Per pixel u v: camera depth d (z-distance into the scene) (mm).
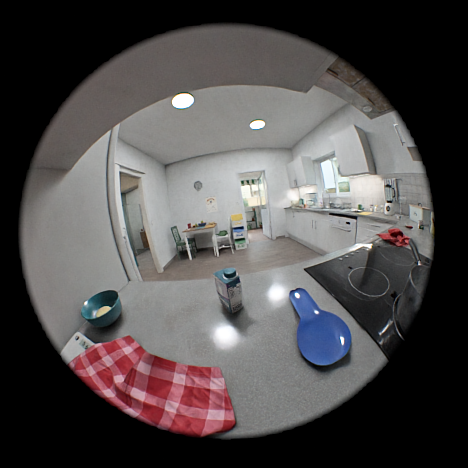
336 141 1129
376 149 572
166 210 3141
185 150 2600
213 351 154
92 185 265
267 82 114
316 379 52
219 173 3214
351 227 1144
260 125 1858
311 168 2340
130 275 450
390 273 129
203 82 113
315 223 2048
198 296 327
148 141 1729
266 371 101
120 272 385
